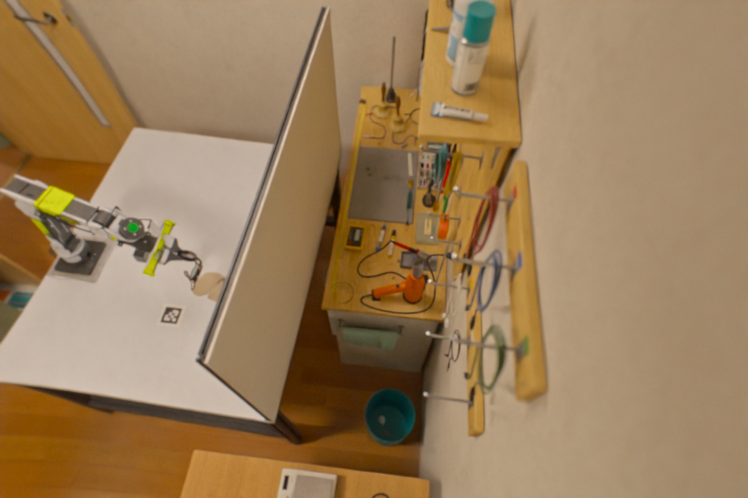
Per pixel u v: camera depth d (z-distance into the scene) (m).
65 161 2.864
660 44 0.372
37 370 1.452
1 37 2.126
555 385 0.518
